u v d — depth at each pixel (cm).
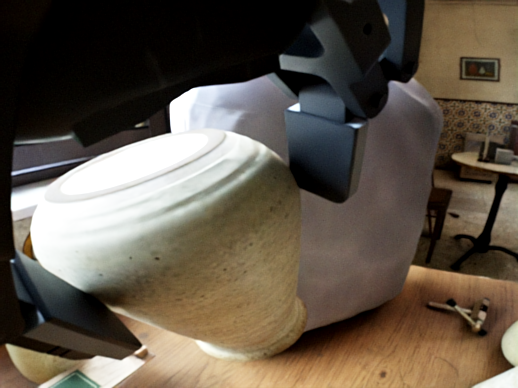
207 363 28.1
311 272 26.2
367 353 28.8
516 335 23.2
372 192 25.2
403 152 24.8
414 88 25.0
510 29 276.6
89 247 6.4
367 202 25.4
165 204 6.7
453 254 164.6
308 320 28.8
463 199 264.2
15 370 23.1
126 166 9.4
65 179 9.5
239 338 10.6
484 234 153.7
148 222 6.5
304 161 9.6
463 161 138.1
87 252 6.4
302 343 31.3
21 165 47.7
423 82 363.2
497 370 22.6
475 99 336.0
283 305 10.9
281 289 9.8
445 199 154.3
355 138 7.6
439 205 145.4
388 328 32.8
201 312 7.9
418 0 5.9
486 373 22.6
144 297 6.8
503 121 326.3
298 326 13.3
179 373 26.4
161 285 6.6
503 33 283.6
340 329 33.4
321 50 5.1
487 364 23.9
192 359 28.7
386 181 25.0
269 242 7.8
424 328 31.9
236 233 7.0
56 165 54.5
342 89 6.1
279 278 9.2
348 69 5.0
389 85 24.0
